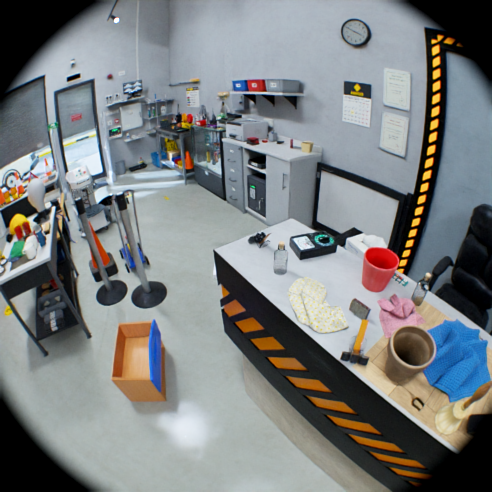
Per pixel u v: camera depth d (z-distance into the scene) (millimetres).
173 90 4880
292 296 687
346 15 1515
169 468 1026
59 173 3935
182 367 1645
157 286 2269
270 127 3037
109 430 1170
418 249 1996
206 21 3049
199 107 4244
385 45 1435
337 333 599
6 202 3366
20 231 1530
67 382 1400
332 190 2535
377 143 1994
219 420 1330
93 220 2955
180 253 2722
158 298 2158
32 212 3847
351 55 1749
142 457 1059
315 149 2575
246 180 3139
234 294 883
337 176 2418
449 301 1320
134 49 3958
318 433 869
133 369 1421
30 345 1593
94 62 3597
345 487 859
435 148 1515
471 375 410
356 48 1667
